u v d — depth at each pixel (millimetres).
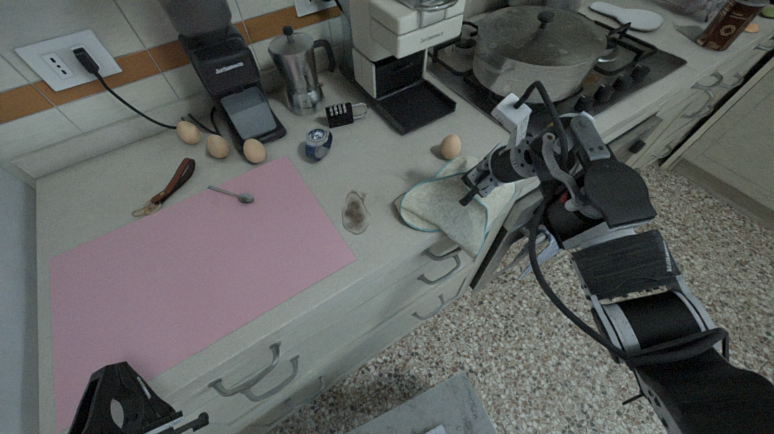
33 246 589
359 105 693
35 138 621
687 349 257
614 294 311
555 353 1264
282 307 484
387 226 562
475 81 790
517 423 1137
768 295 1370
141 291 504
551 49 613
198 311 483
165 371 438
